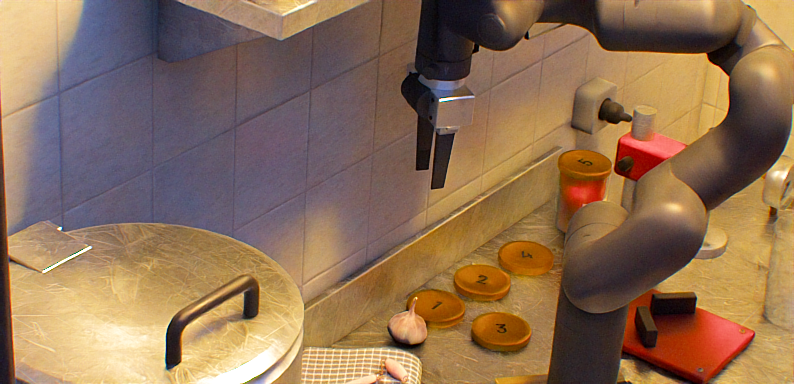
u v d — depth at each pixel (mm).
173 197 2148
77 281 1717
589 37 2923
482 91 2687
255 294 1679
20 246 1773
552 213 2929
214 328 1666
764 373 2543
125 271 1738
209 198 2209
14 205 1918
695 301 2640
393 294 2640
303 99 2305
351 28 2340
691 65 3314
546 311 2659
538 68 2811
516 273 2752
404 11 2432
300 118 2314
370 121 2456
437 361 2523
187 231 1832
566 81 2907
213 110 2155
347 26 2331
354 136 2435
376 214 2553
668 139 2518
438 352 2543
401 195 2593
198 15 1966
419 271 2682
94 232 1817
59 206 1980
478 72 2657
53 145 1938
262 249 2344
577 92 2944
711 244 2492
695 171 2172
